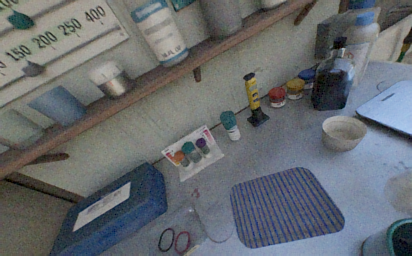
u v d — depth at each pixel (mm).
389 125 300
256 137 427
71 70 300
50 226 407
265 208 291
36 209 400
